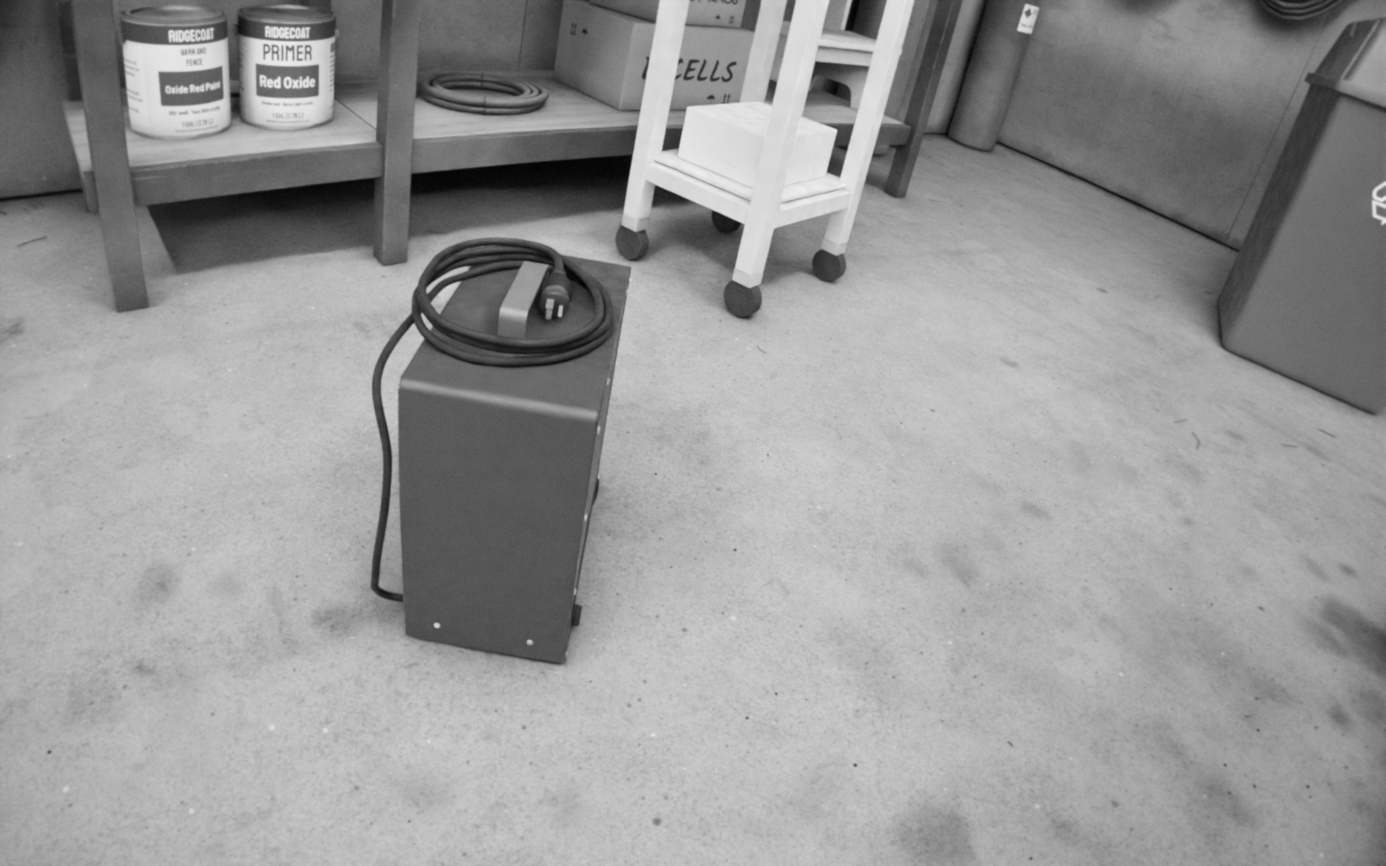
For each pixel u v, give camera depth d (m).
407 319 0.696
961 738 0.785
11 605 0.683
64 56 1.254
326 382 1.103
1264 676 0.923
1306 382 1.818
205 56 1.171
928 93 2.235
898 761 0.750
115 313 1.141
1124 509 1.200
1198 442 1.434
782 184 1.383
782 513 1.052
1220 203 2.902
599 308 0.726
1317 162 1.628
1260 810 0.745
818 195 1.547
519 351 0.663
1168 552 1.122
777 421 1.235
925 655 0.878
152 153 1.138
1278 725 0.853
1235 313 1.880
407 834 0.602
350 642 0.751
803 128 1.519
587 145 1.606
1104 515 1.176
